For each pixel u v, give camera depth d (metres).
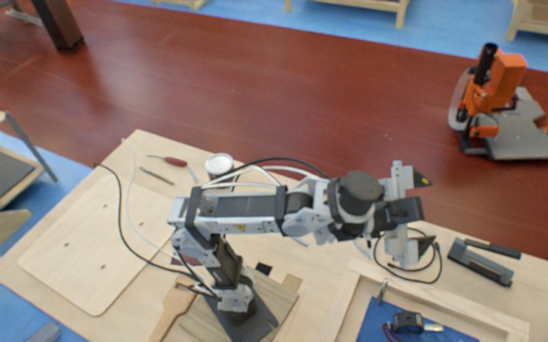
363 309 1.041
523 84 3.017
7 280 1.193
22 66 3.916
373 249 1.159
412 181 0.708
